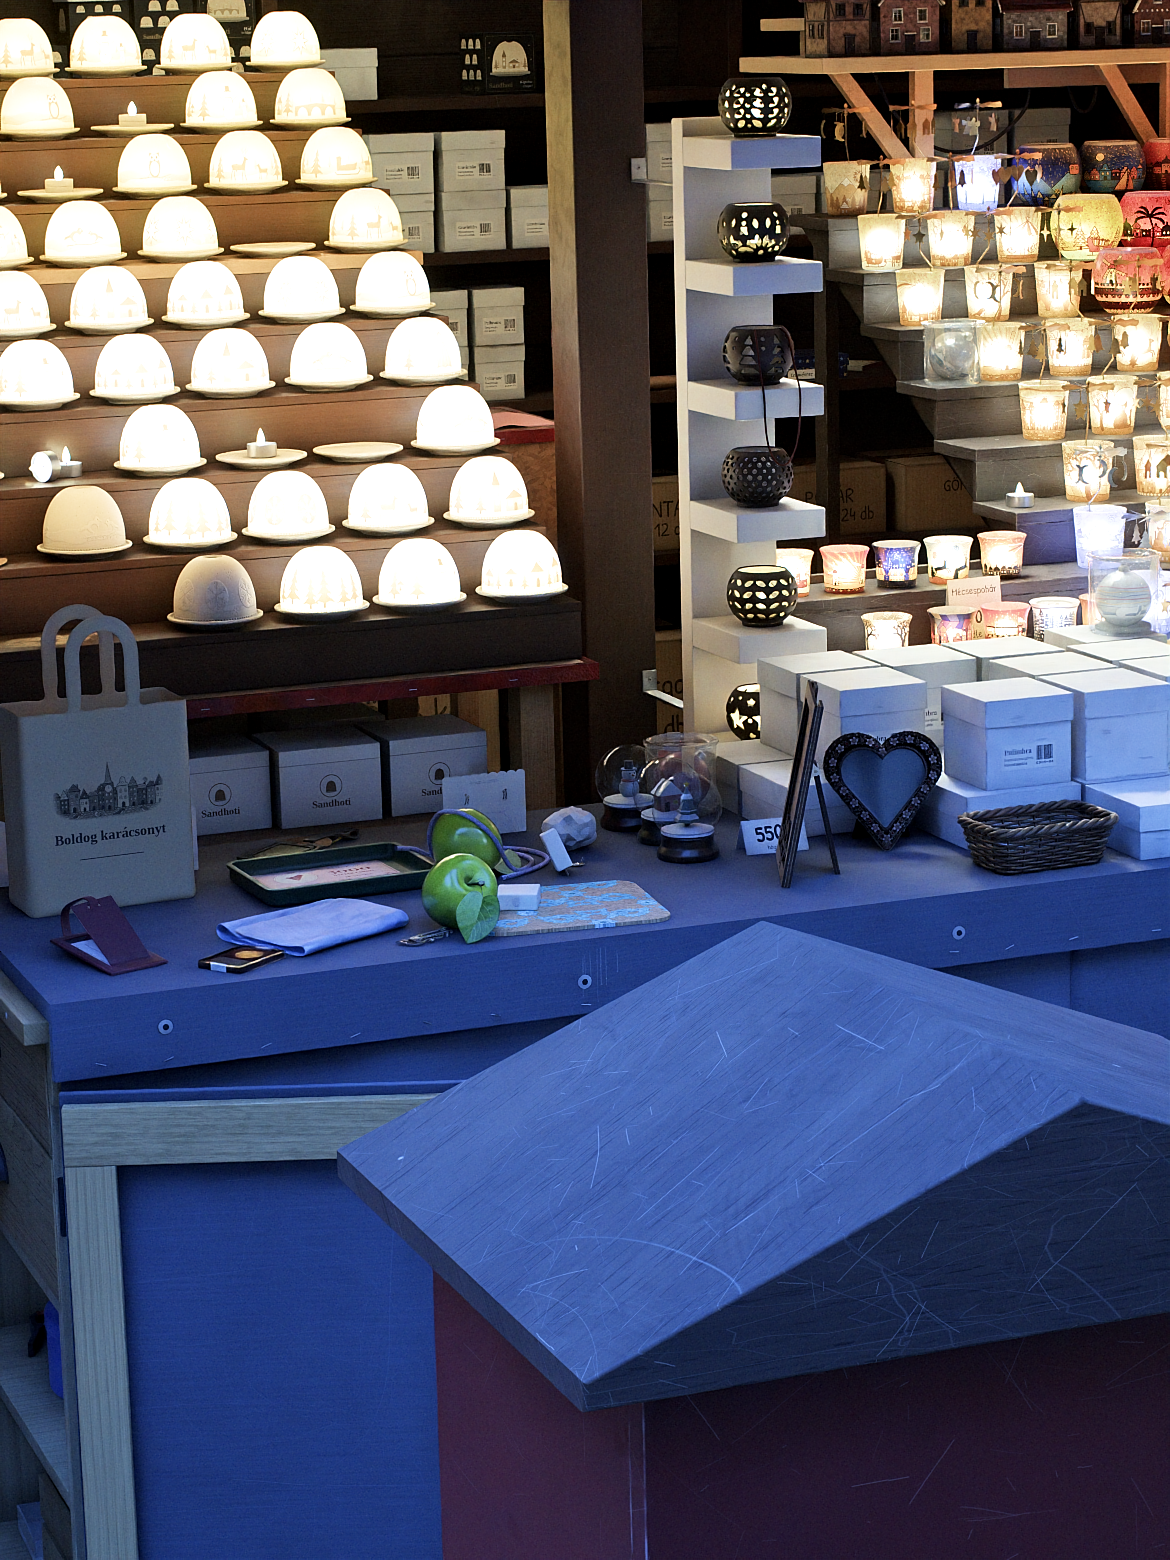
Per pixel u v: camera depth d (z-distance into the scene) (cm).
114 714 388.7
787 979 153.1
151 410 453.1
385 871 403.9
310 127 512.4
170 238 483.4
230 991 361.5
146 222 486.4
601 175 464.2
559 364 474.6
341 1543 365.3
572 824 411.4
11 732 388.0
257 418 466.7
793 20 545.4
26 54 506.4
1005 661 431.8
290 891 390.2
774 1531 134.2
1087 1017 165.4
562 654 449.9
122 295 470.3
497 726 661.2
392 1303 360.1
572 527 476.1
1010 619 471.7
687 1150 141.7
